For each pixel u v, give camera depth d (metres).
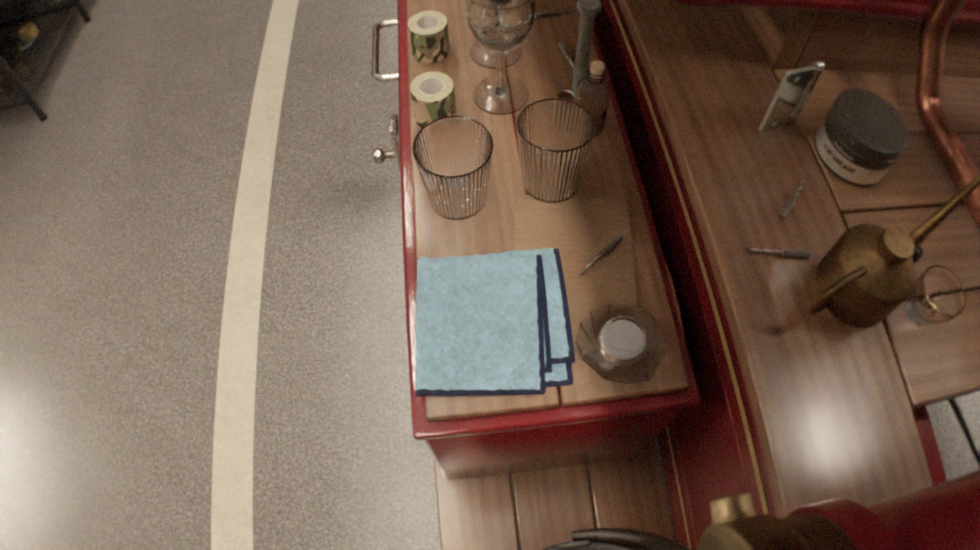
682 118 0.626
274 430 1.351
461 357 0.571
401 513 1.265
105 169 1.740
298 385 1.404
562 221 0.646
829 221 0.564
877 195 0.580
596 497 0.798
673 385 0.562
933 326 0.506
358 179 1.691
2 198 1.703
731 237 0.555
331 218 1.629
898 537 0.296
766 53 0.678
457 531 0.779
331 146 1.751
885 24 0.609
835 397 0.478
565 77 0.756
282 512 1.261
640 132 0.777
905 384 0.484
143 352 1.442
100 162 1.755
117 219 1.644
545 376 0.567
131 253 1.586
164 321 1.484
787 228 0.560
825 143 0.583
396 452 1.330
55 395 1.378
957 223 0.564
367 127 1.784
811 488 0.442
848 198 0.578
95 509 1.242
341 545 1.230
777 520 0.324
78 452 1.308
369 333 1.468
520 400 0.558
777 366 0.493
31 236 1.623
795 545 0.295
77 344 1.450
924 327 0.506
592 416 0.565
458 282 0.609
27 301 1.513
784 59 0.661
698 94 0.644
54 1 2.260
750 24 0.704
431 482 1.298
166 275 1.550
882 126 0.547
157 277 1.547
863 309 0.480
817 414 0.471
